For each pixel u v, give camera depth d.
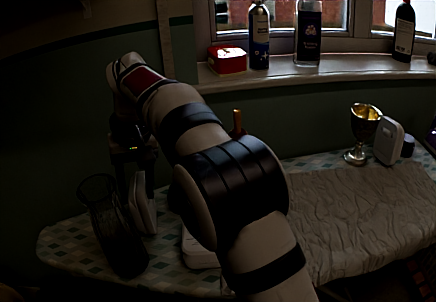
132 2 0.615
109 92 0.735
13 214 0.917
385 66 0.852
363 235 0.553
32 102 0.702
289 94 0.824
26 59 0.631
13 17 0.556
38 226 0.969
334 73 0.792
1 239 0.989
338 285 1.325
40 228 0.976
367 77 0.799
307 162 0.766
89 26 0.626
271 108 0.842
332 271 0.496
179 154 0.221
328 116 0.889
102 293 1.138
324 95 0.843
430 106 0.943
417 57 0.966
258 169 0.188
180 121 0.226
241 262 0.179
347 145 0.973
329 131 0.924
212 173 0.182
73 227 0.621
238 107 0.824
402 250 0.510
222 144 0.208
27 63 0.638
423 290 1.042
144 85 0.303
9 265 1.102
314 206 0.638
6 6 0.532
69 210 0.943
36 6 0.560
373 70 0.818
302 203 0.649
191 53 0.715
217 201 0.174
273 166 0.191
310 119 0.885
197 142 0.213
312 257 0.530
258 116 0.850
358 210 0.612
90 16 0.609
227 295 0.480
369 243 0.534
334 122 0.907
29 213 0.925
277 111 0.851
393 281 1.264
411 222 0.555
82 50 0.657
